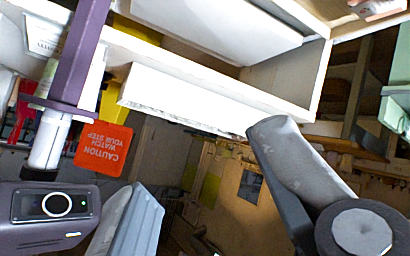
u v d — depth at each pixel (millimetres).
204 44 643
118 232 57
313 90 490
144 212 69
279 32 486
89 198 229
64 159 5546
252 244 4403
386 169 2669
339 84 1841
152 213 72
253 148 60
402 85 552
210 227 5475
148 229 67
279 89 596
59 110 229
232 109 480
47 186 211
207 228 5551
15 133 1763
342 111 3470
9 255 202
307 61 531
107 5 274
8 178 4988
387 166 2669
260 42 547
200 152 6622
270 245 4094
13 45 373
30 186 201
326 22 448
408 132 677
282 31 489
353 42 1701
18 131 1739
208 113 456
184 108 434
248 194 4779
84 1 260
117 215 62
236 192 5096
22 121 1734
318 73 492
